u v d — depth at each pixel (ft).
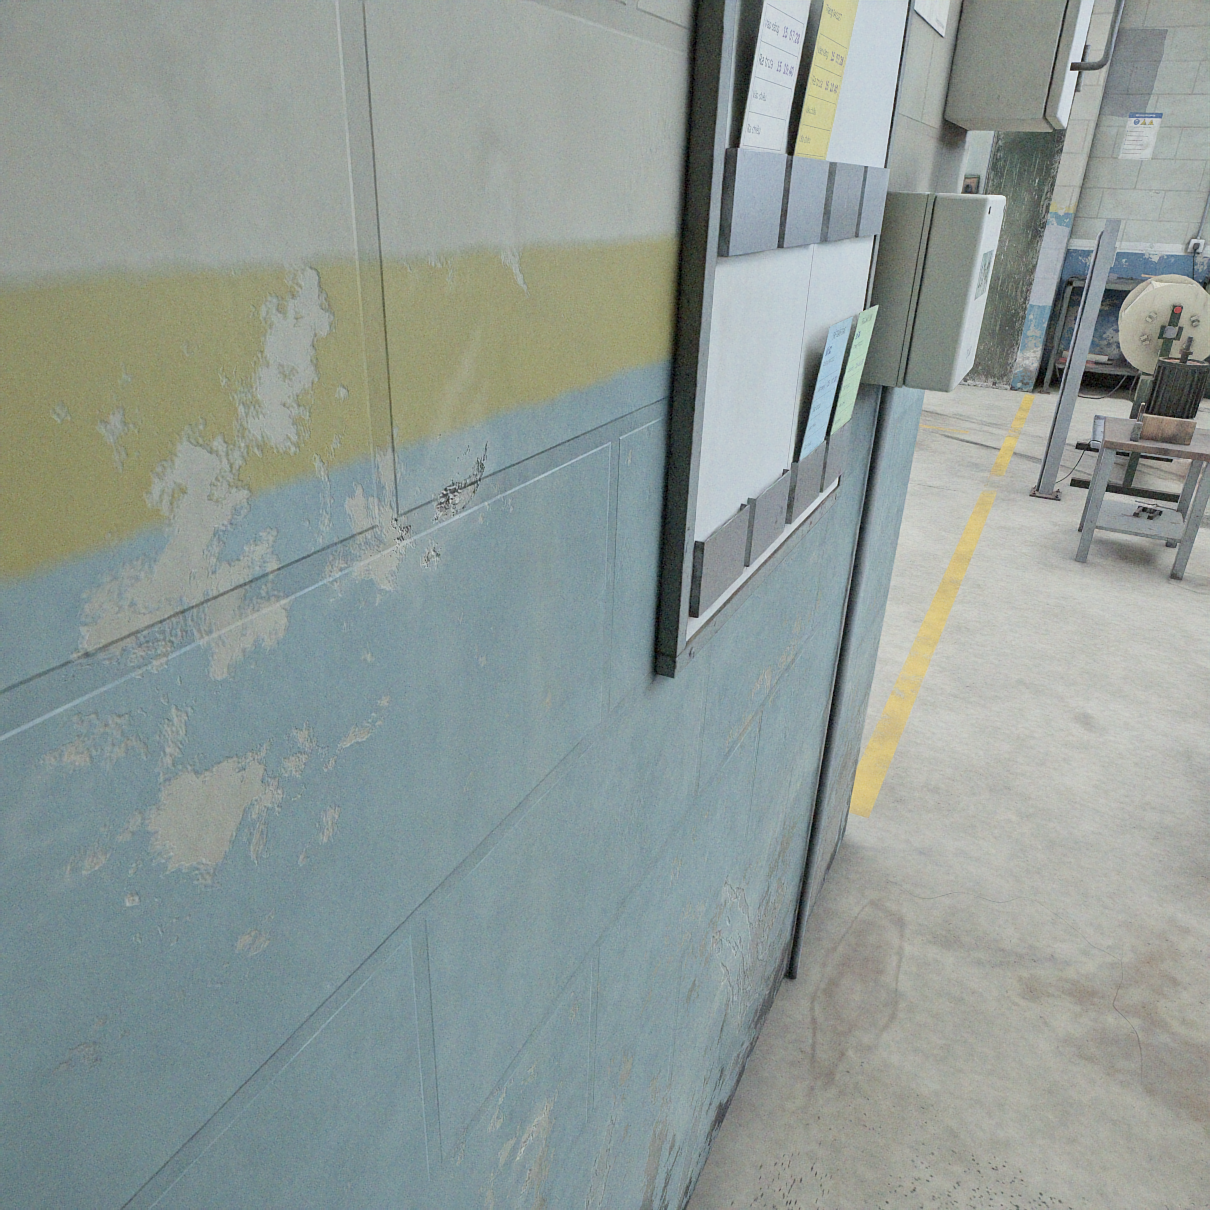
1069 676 9.123
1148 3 20.128
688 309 1.833
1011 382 22.363
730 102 1.738
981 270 3.391
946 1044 5.130
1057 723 8.300
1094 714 8.469
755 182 1.883
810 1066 4.970
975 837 6.788
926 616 10.286
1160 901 6.240
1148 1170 4.506
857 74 2.467
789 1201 4.305
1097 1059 5.076
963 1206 4.313
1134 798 7.303
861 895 6.187
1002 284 21.954
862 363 3.171
